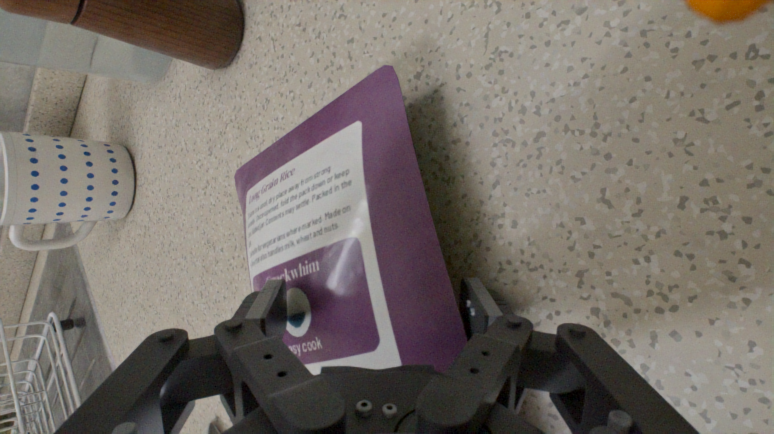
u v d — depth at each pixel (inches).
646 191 5.80
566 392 5.20
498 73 7.08
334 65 9.43
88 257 19.57
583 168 6.29
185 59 11.29
